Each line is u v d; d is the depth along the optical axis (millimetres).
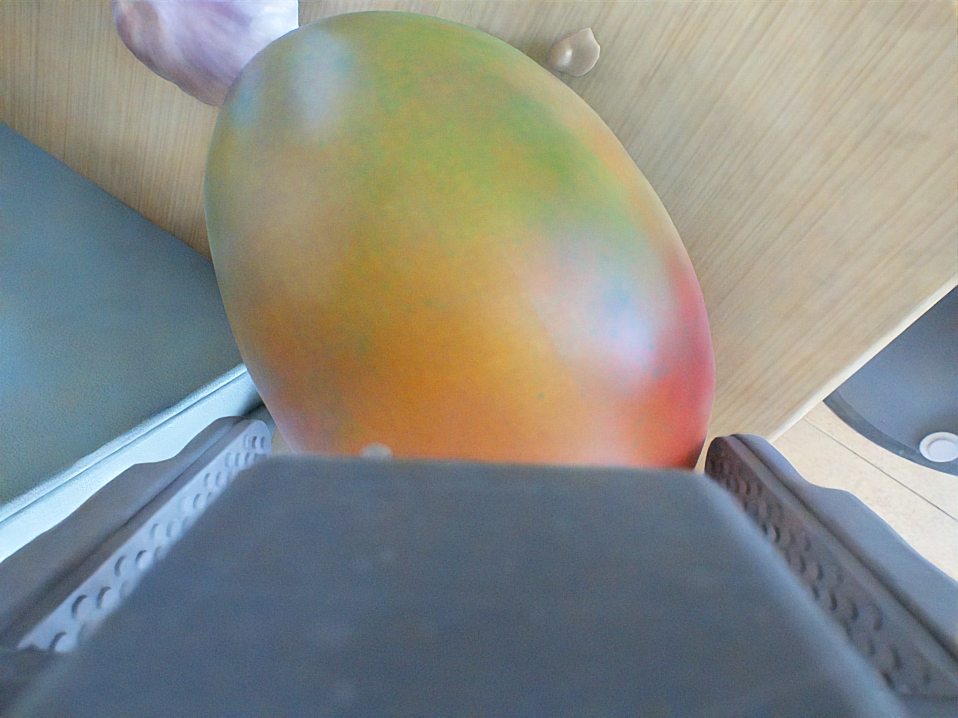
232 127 110
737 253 158
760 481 105
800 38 134
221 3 149
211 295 217
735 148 148
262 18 155
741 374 171
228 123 112
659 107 151
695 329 110
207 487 105
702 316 115
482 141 93
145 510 90
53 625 69
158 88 210
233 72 161
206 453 110
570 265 93
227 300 119
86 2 206
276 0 156
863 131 136
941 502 1048
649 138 155
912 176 136
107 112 224
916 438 780
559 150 97
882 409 781
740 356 169
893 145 135
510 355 92
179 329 196
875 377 768
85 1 206
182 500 96
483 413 95
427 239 91
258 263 103
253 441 125
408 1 164
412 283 91
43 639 67
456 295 90
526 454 98
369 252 92
